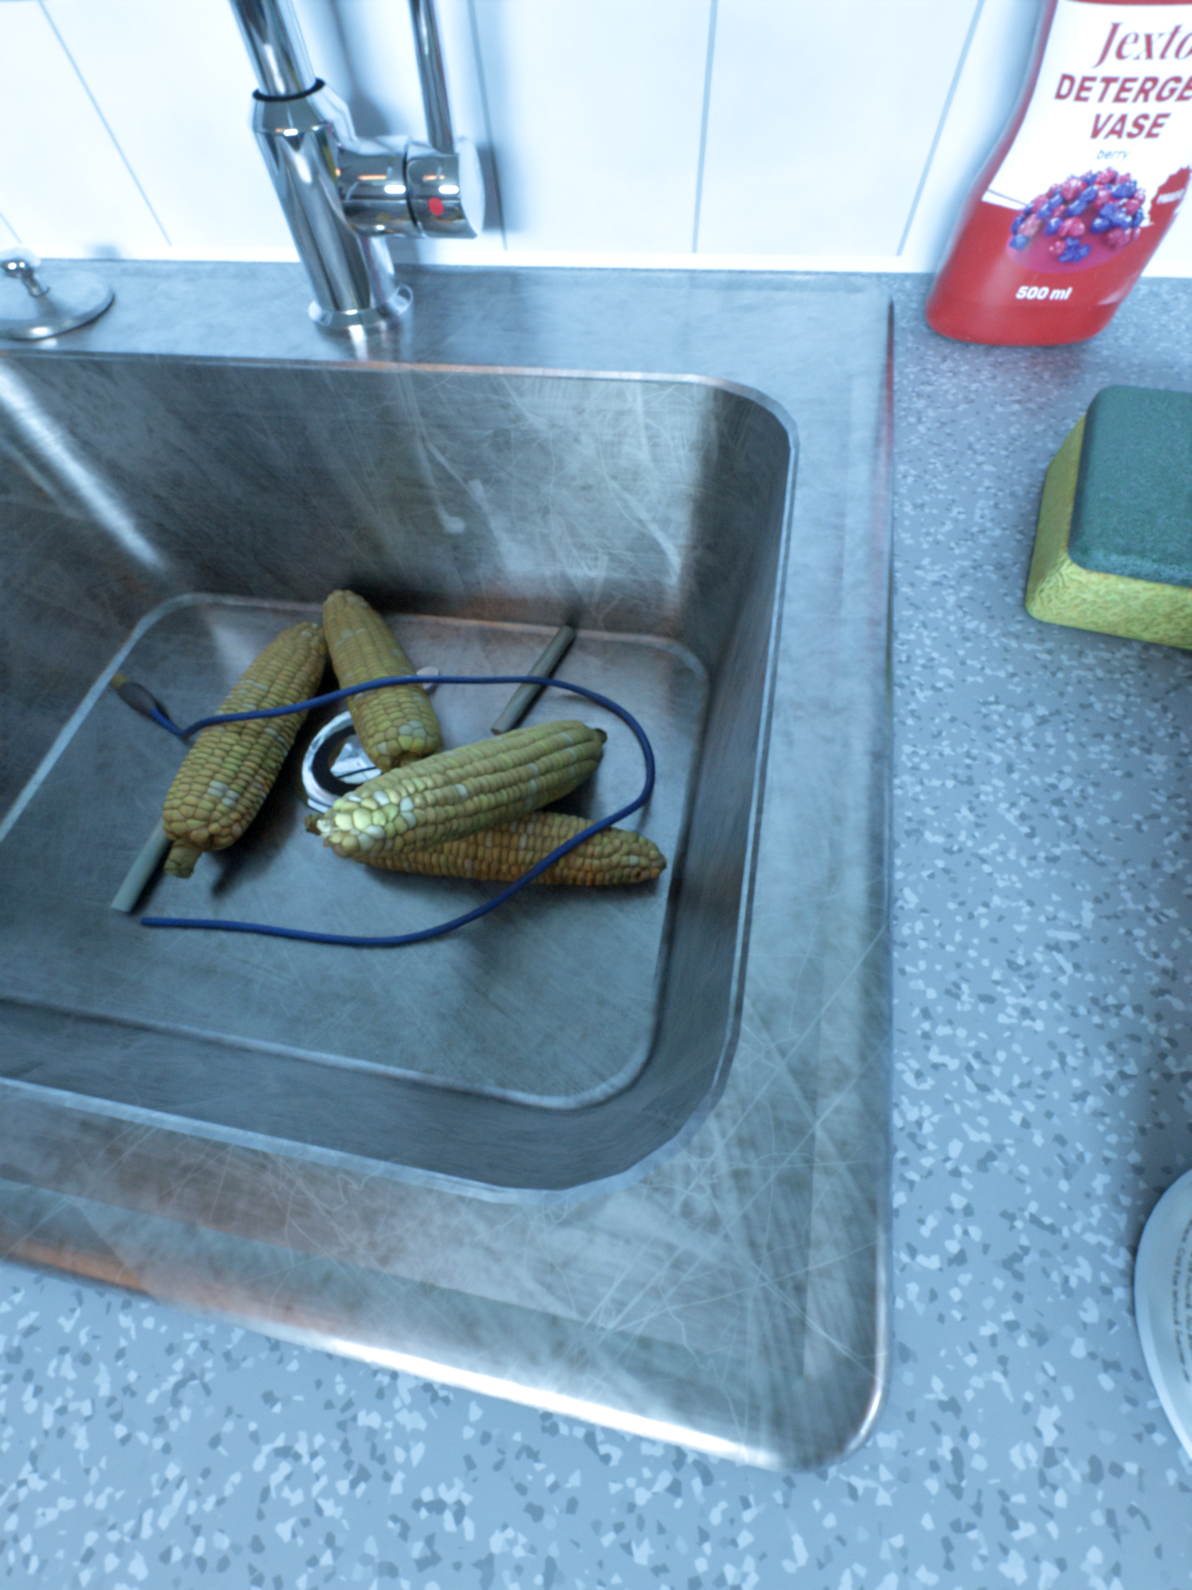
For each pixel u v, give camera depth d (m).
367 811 0.247
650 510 0.355
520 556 0.400
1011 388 0.276
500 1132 0.228
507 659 0.442
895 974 0.168
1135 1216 0.142
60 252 0.389
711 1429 0.127
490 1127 0.234
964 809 0.189
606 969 0.341
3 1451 0.136
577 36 0.273
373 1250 0.146
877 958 0.167
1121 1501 0.122
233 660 0.458
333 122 0.261
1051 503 0.229
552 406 0.313
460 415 0.326
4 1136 0.162
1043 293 0.267
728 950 0.184
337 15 0.280
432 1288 0.142
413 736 0.359
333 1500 0.129
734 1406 0.129
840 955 0.168
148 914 0.372
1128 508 0.196
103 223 0.372
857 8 0.253
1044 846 0.182
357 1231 0.148
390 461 0.357
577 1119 0.281
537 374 0.303
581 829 0.339
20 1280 0.149
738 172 0.303
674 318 0.313
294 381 0.326
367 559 0.426
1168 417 0.214
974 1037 0.160
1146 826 0.183
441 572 0.424
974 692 0.207
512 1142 0.213
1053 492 0.231
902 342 0.296
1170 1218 0.135
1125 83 0.214
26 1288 0.149
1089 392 0.272
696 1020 0.215
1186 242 0.298
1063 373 0.279
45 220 0.376
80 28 0.298
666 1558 0.122
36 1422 0.137
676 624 0.423
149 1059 0.247
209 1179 0.154
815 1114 0.153
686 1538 0.123
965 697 0.206
